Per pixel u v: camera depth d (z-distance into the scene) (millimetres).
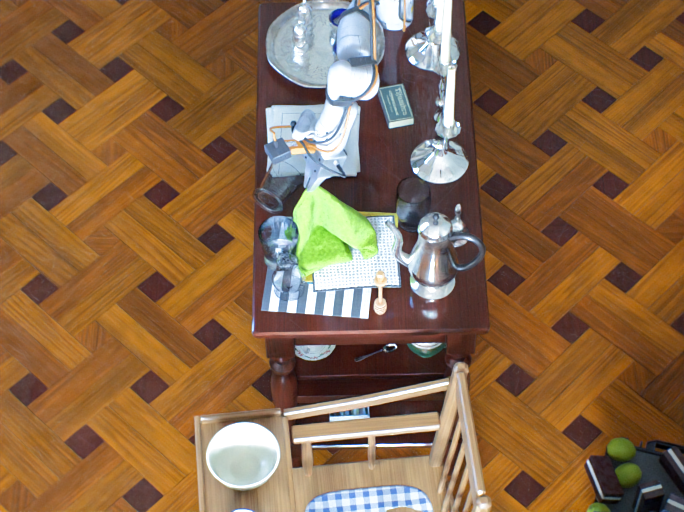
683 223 4687
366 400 3443
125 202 4764
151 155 4863
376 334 3599
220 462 3388
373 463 3598
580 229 4681
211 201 4761
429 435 4089
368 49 3354
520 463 4253
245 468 3392
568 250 4639
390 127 3919
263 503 3356
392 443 4078
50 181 4814
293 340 3665
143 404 4374
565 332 4482
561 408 4345
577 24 5137
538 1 5197
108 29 5159
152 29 5156
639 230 4675
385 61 4046
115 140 4899
